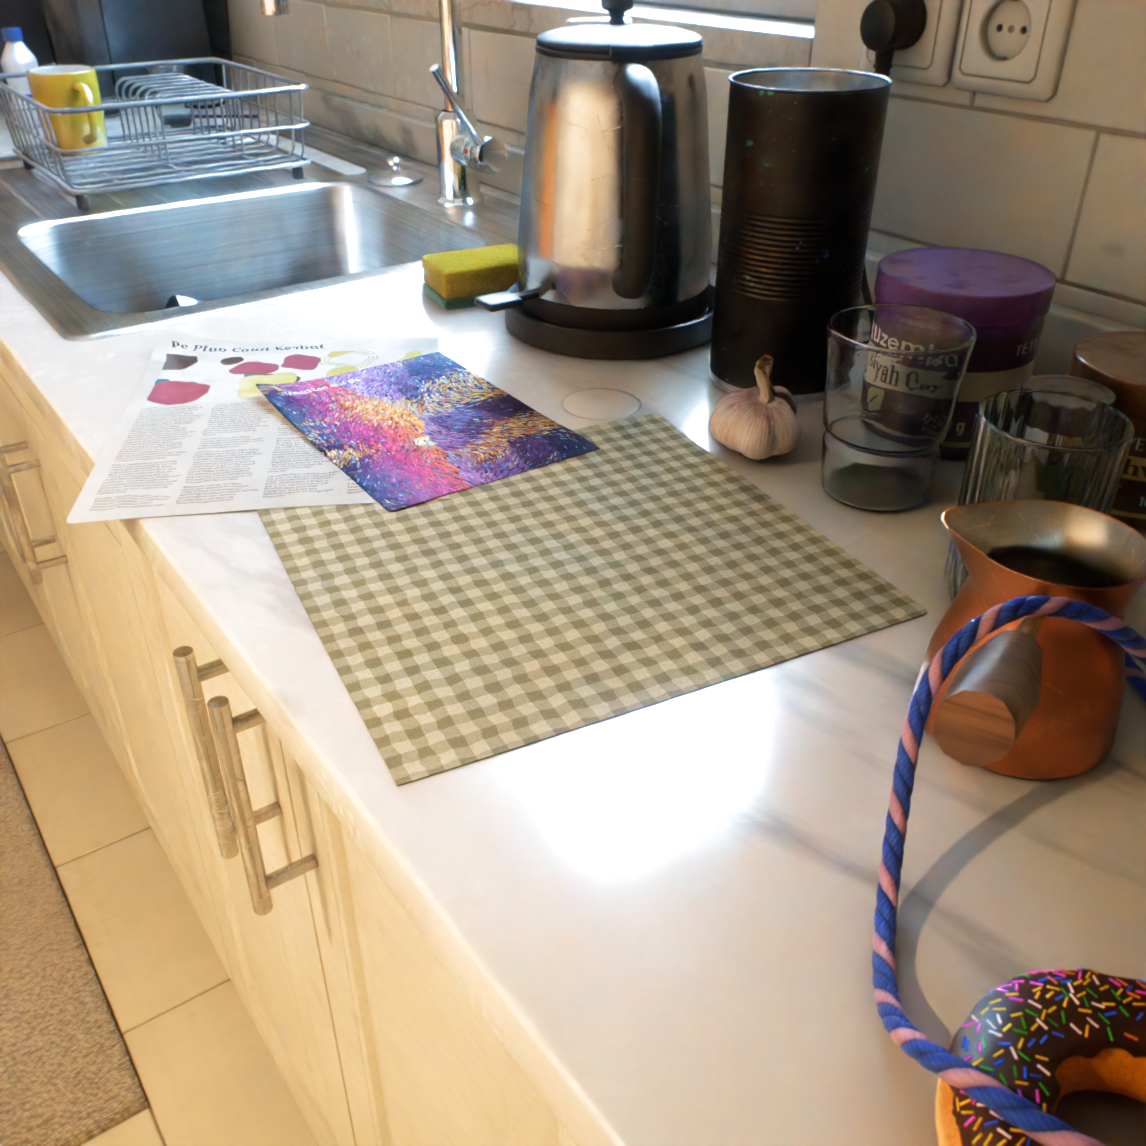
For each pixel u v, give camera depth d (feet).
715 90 3.238
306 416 2.376
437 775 1.417
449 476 2.131
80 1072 4.229
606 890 1.253
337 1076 2.874
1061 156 2.440
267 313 2.984
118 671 4.072
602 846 1.310
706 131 2.600
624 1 2.516
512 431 2.318
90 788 5.609
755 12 3.376
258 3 5.714
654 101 2.253
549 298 2.695
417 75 4.617
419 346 2.758
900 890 1.252
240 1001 4.527
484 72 4.200
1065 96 2.390
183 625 2.696
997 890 1.251
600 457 2.210
